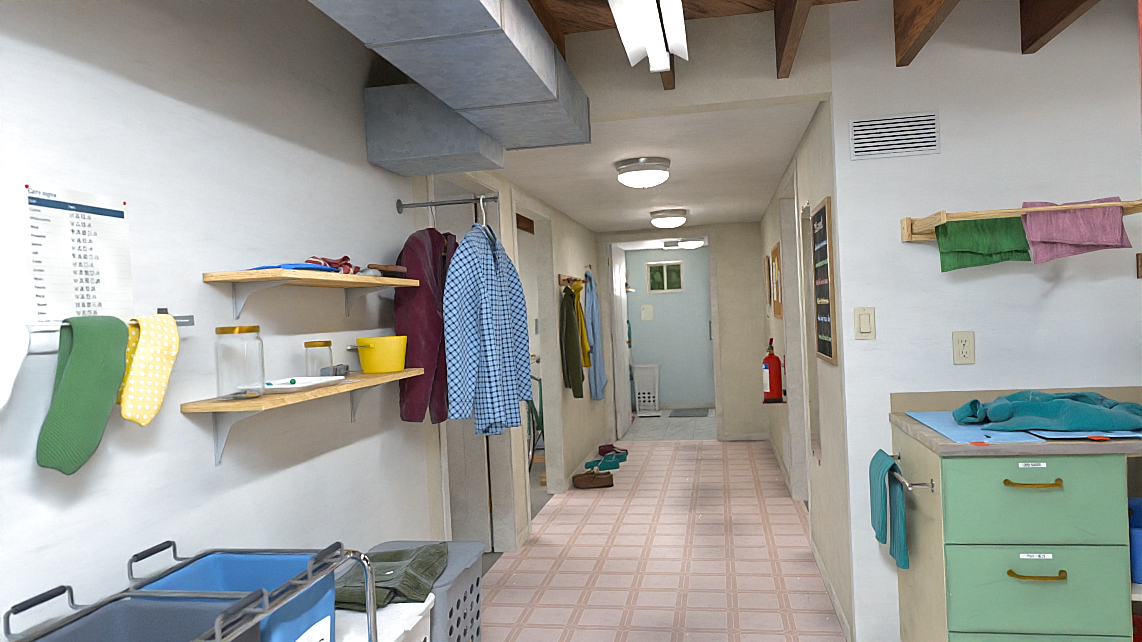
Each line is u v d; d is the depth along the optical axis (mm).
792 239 5063
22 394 1310
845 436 2822
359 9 1568
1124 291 2605
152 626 1343
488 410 2646
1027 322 2662
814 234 3348
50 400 1364
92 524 1442
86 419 1319
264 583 1588
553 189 4926
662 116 3194
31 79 1355
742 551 4103
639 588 3631
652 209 6149
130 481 1539
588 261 7209
